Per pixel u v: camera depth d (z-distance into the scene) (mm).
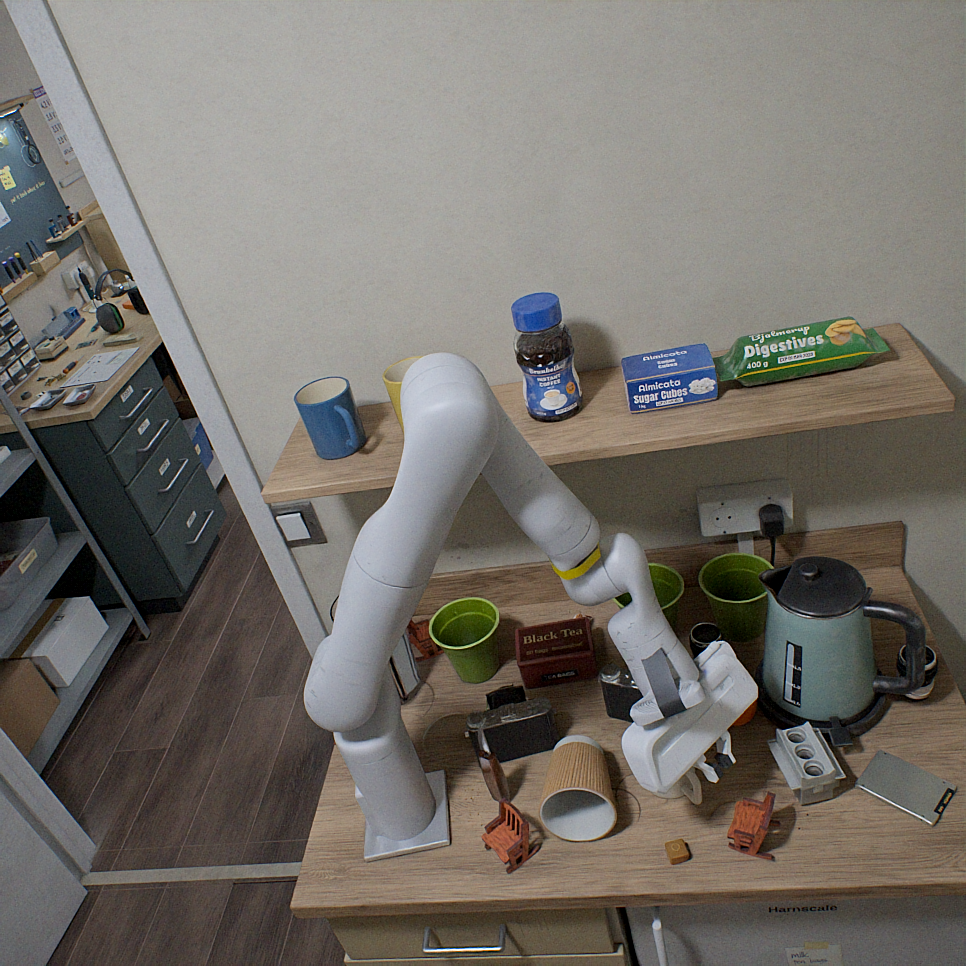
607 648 1441
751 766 1200
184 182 1184
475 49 1058
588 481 1417
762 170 1112
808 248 1165
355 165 1151
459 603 1453
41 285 3481
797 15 1009
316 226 1205
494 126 1108
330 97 1104
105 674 3068
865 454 1343
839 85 1048
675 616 1383
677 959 1260
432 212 1180
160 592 3197
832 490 1387
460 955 1268
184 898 2247
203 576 3435
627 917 1223
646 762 1011
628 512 1446
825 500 1399
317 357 1325
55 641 2801
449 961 1281
